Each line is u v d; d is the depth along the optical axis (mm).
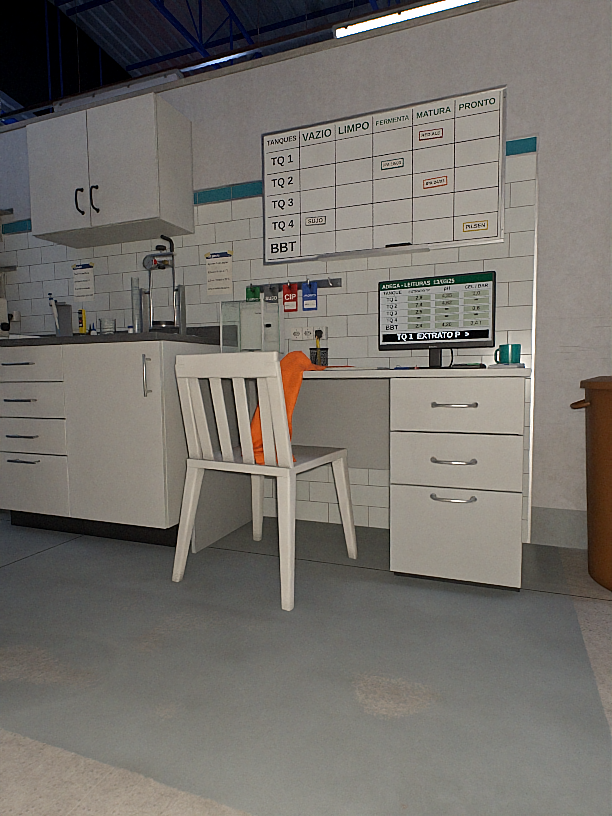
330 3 8210
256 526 2217
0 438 2390
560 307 2047
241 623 1493
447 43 2125
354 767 943
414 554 1731
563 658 1293
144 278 2772
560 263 2035
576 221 2004
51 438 2272
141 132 2352
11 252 3115
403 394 1703
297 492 2535
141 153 2361
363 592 1694
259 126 2460
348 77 2286
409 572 1742
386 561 1970
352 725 1056
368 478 2395
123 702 1138
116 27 8823
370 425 2288
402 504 1733
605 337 1998
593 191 1975
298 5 8262
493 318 1951
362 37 2239
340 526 2426
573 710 1095
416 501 1714
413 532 1726
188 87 2584
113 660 1307
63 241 2757
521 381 1567
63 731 1048
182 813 849
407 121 2193
